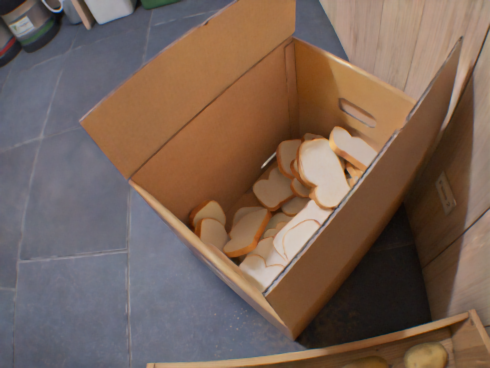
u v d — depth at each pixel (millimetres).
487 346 379
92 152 1026
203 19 1252
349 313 700
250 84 613
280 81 683
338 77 607
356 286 725
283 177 793
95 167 996
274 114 746
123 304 790
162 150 542
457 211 516
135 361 721
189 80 482
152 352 726
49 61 1346
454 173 510
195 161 629
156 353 724
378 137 651
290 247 650
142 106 441
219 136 639
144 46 1233
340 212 281
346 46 1019
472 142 434
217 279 785
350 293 720
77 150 1043
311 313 507
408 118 309
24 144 1117
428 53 508
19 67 1398
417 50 547
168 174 590
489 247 416
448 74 366
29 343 770
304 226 643
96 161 1006
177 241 844
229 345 712
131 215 899
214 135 626
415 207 716
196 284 788
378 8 671
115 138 439
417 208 705
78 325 779
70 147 1056
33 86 1281
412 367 466
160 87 444
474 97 402
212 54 481
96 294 812
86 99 1152
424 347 476
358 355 527
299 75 696
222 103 586
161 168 566
